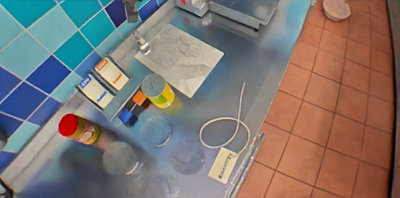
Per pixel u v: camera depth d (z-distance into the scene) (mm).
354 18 2112
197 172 425
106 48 599
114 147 445
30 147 360
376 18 2124
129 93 514
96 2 509
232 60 685
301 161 1111
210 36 759
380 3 2340
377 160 1055
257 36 765
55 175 355
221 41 744
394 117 1272
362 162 1062
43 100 404
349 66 1654
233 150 472
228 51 712
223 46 728
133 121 509
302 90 1502
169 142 477
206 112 550
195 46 722
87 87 449
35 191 313
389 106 1346
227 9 780
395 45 1655
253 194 967
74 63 488
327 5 2203
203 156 457
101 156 420
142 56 679
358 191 926
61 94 461
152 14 754
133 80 546
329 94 1467
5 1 272
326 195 935
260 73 651
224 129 515
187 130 507
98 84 470
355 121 1288
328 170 1051
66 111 470
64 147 415
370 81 1532
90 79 464
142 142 468
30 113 369
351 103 1398
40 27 364
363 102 1396
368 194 902
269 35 770
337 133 1234
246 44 737
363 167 1036
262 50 718
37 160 370
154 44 721
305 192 962
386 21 2091
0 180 223
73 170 376
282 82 1557
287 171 1068
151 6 755
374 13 2188
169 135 491
